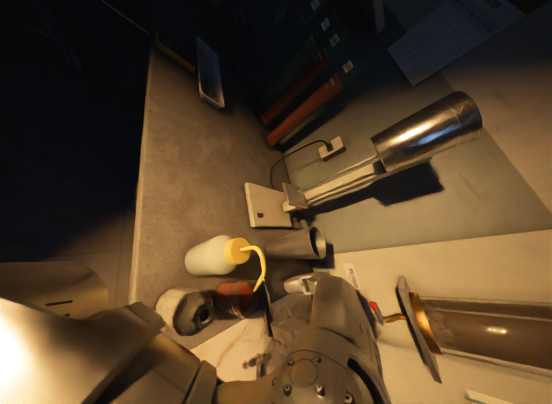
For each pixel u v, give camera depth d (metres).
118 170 1.012
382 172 0.394
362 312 0.141
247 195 0.511
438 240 0.425
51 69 0.940
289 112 0.864
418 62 0.483
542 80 0.335
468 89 0.409
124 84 1.231
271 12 1.063
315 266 0.677
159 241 0.299
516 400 0.318
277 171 0.746
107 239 0.868
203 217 0.383
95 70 1.113
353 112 0.616
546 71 0.332
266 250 0.501
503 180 0.360
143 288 0.260
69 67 1.008
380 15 0.524
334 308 0.122
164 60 0.464
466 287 0.375
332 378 0.071
